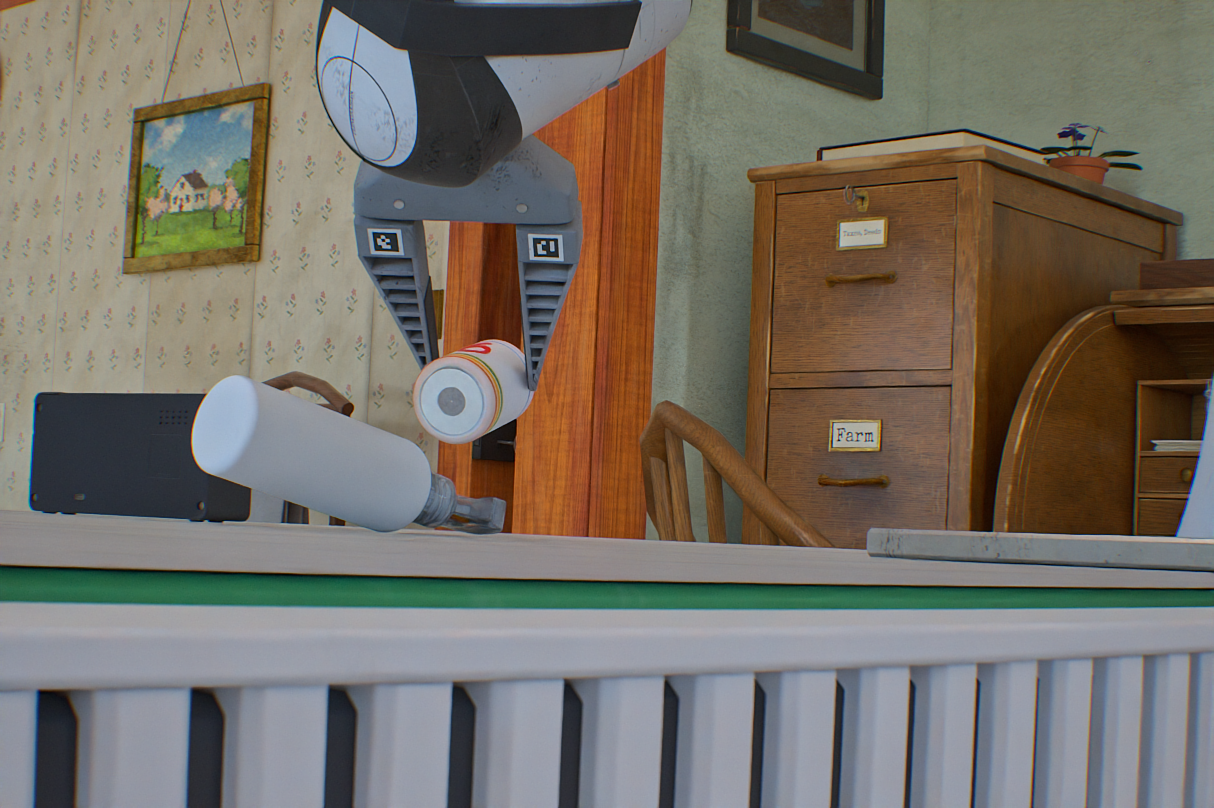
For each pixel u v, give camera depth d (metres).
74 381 5.601
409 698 0.153
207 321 5.200
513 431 3.318
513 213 1.054
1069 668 0.225
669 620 0.190
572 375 3.089
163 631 0.135
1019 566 0.603
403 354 4.683
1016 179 2.972
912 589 0.257
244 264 5.114
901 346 2.956
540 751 0.163
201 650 0.137
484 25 0.806
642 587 0.219
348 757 0.152
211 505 1.191
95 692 0.133
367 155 0.854
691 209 3.242
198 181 5.249
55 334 5.686
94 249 5.585
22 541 0.263
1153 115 3.446
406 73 0.813
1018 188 2.976
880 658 0.196
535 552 0.442
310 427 0.961
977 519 2.867
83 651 0.130
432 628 0.155
